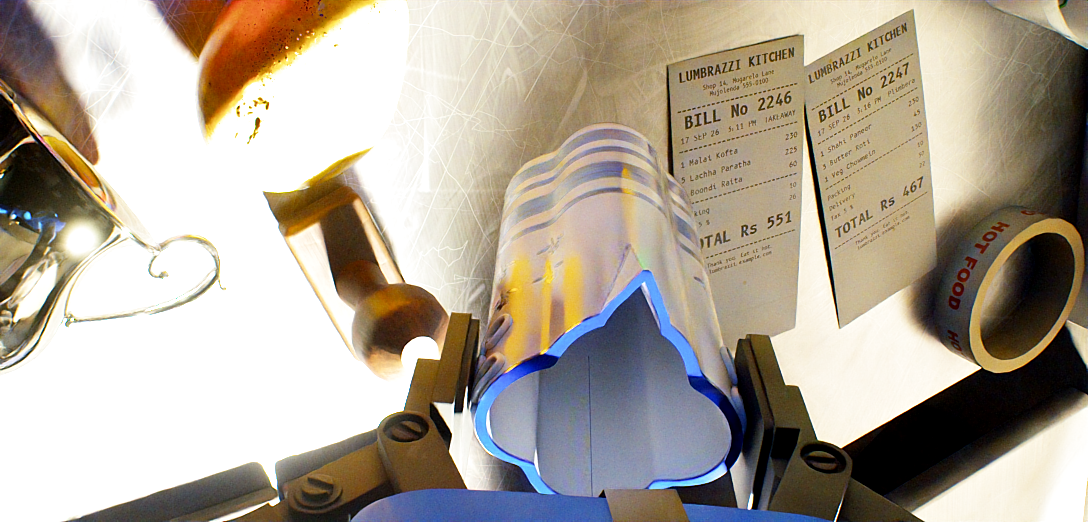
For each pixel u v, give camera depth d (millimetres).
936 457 711
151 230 314
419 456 187
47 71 284
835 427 524
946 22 457
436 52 340
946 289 520
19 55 279
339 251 330
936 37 457
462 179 362
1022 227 506
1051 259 551
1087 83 526
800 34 417
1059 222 517
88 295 311
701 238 427
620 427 252
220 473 356
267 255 336
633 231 230
